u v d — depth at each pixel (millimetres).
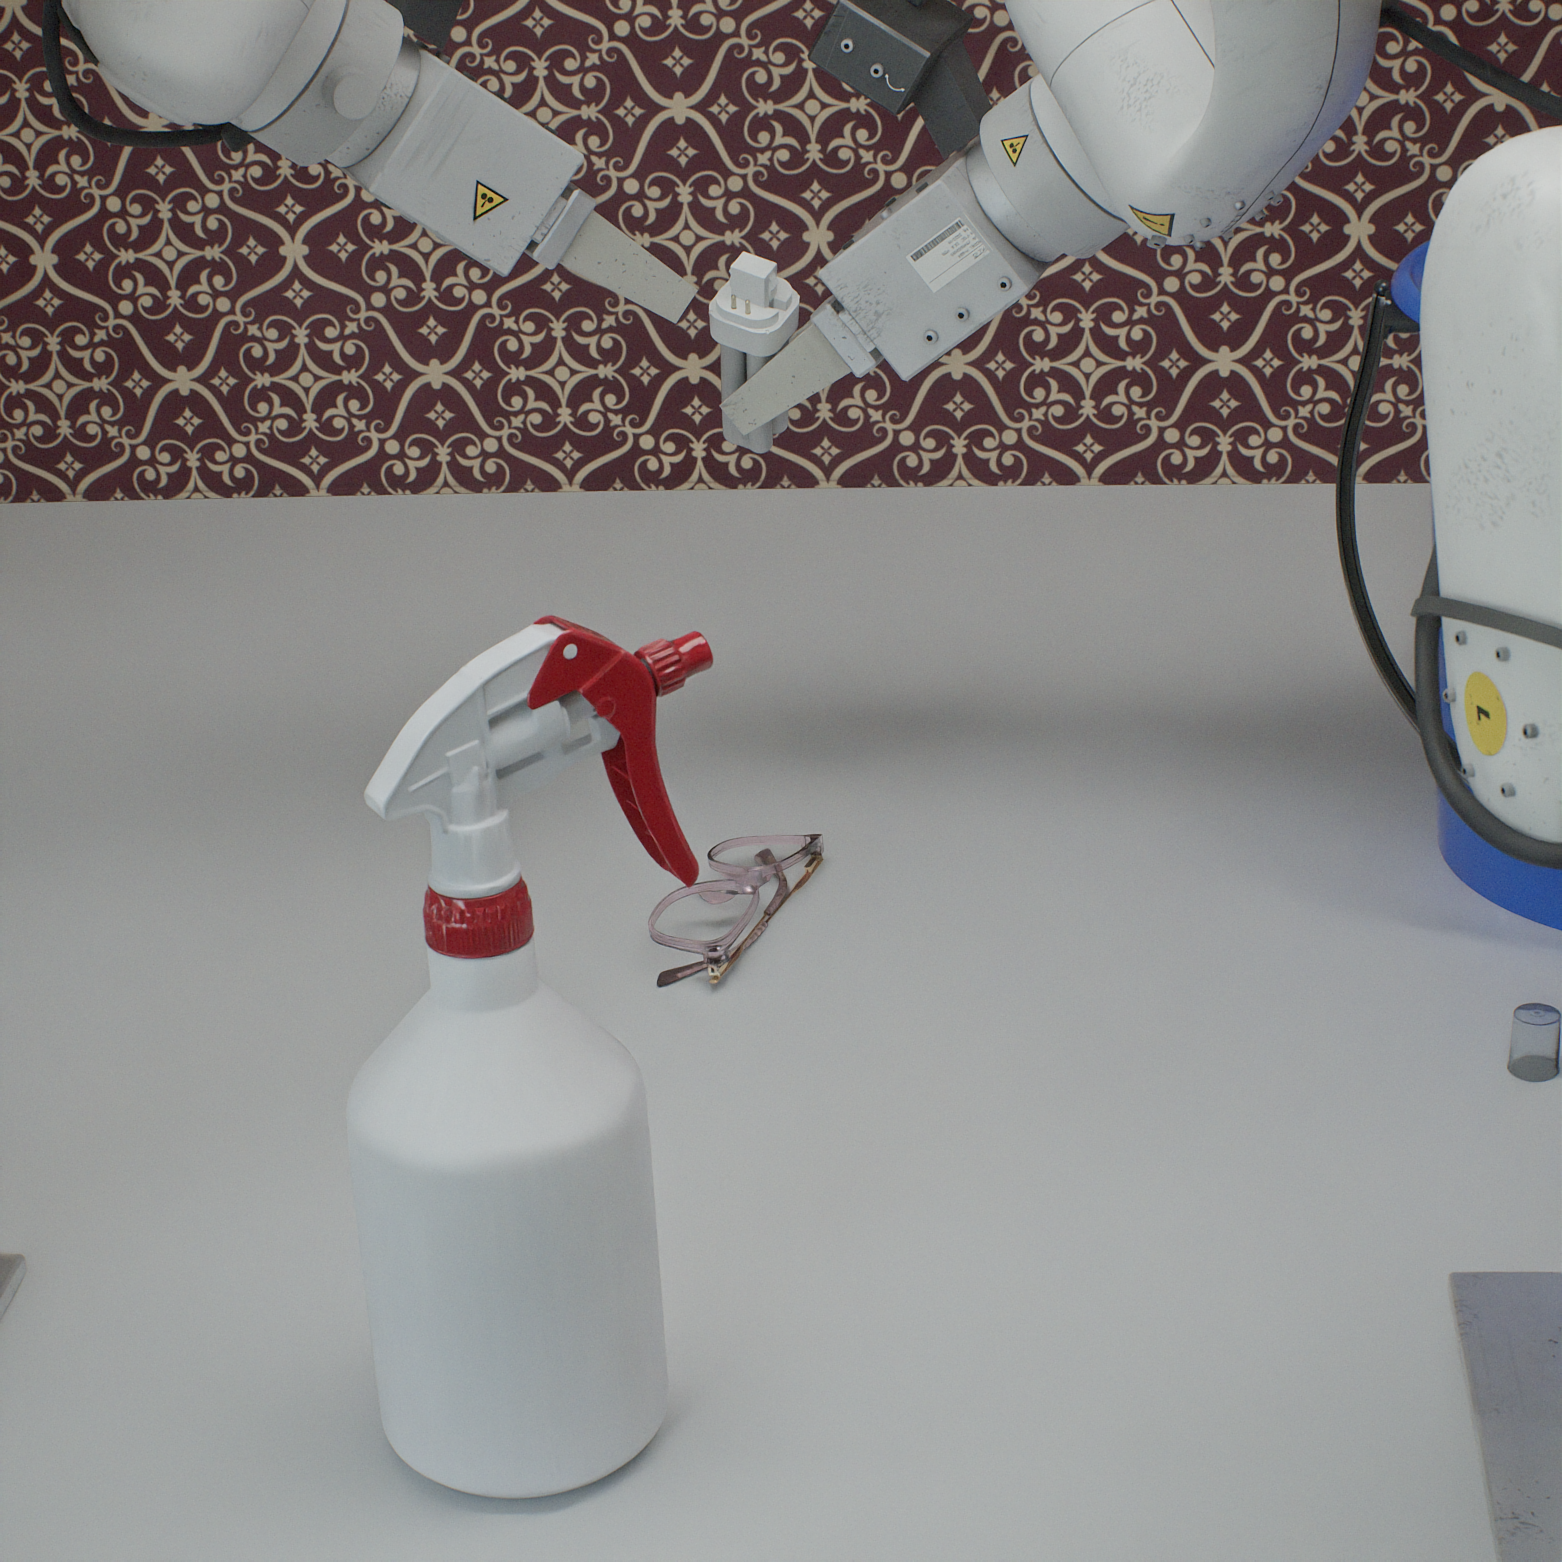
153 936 1372
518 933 931
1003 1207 1132
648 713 933
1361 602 1301
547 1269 939
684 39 1809
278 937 1366
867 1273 1096
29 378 1933
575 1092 936
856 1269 1098
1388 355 1850
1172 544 1794
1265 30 1063
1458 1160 1147
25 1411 1035
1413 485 1877
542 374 1903
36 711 1630
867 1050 1248
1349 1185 1135
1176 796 1464
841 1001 1288
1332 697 1569
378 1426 1021
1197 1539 946
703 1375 1041
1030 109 1258
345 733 1582
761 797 1484
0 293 1911
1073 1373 1033
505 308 1888
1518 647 810
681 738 1556
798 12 1797
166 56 1087
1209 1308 1065
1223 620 1677
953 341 1297
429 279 1884
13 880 1434
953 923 1350
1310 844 1409
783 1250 1112
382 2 1222
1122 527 1825
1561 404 781
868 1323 1066
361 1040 1274
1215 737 1528
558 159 1246
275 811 1494
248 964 1343
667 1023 1276
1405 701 1292
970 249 1274
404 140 1215
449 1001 936
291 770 1540
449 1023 936
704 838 1444
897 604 1720
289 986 1322
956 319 1292
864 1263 1102
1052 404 1882
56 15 1144
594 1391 964
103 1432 1023
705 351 1888
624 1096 949
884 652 1653
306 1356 1061
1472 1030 1239
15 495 1967
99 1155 1194
